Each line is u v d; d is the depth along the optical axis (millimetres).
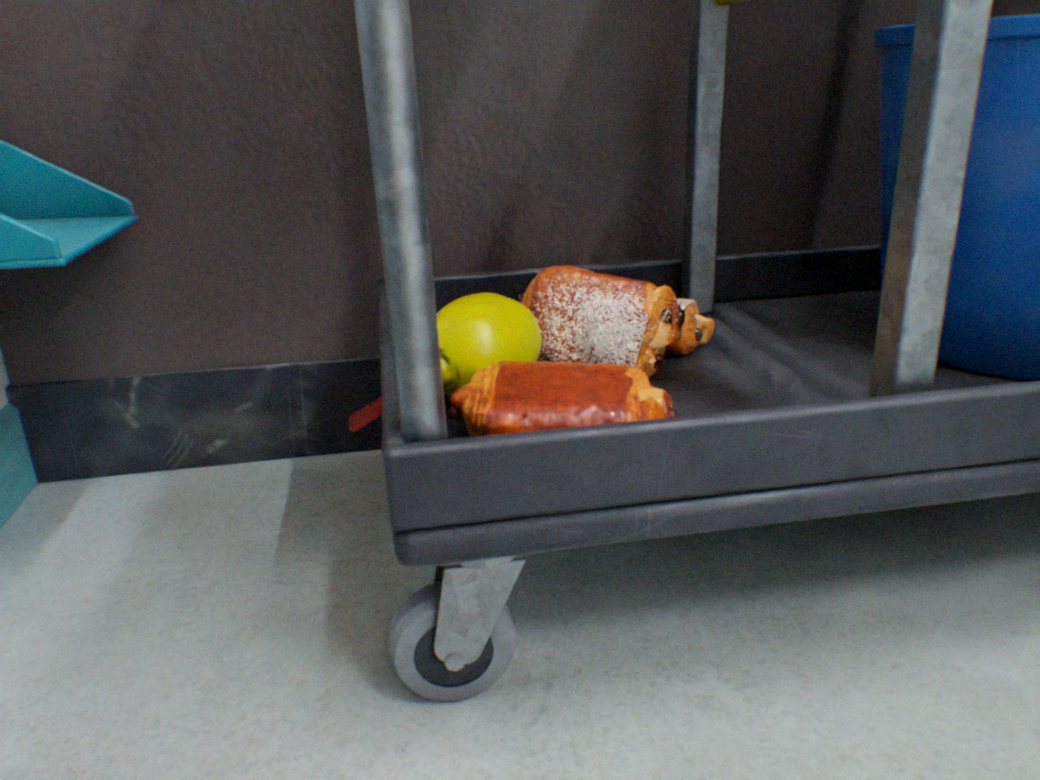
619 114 773
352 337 803
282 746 470
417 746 467
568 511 427
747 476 436
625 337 578
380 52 348
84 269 739
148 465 807
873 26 785
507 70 742
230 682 522
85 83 689
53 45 676
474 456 405
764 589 597
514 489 415
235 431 810
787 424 430
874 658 524
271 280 771
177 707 503
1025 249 543
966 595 582
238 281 766
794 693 497
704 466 430
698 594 594
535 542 428
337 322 795
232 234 751
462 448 403
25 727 491
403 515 410
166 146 716
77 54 681
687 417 425
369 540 678
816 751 454
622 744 464
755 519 447
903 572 611
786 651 533
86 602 609
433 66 731
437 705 497
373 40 347
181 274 755
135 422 790
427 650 479
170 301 762
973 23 394
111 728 488
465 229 785
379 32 346
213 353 785
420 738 473
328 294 784
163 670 535
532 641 550
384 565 642
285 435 820
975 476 464
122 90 696
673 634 552
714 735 468
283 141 731
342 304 790
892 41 577
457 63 733
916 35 412
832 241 854
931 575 606
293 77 715
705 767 446
